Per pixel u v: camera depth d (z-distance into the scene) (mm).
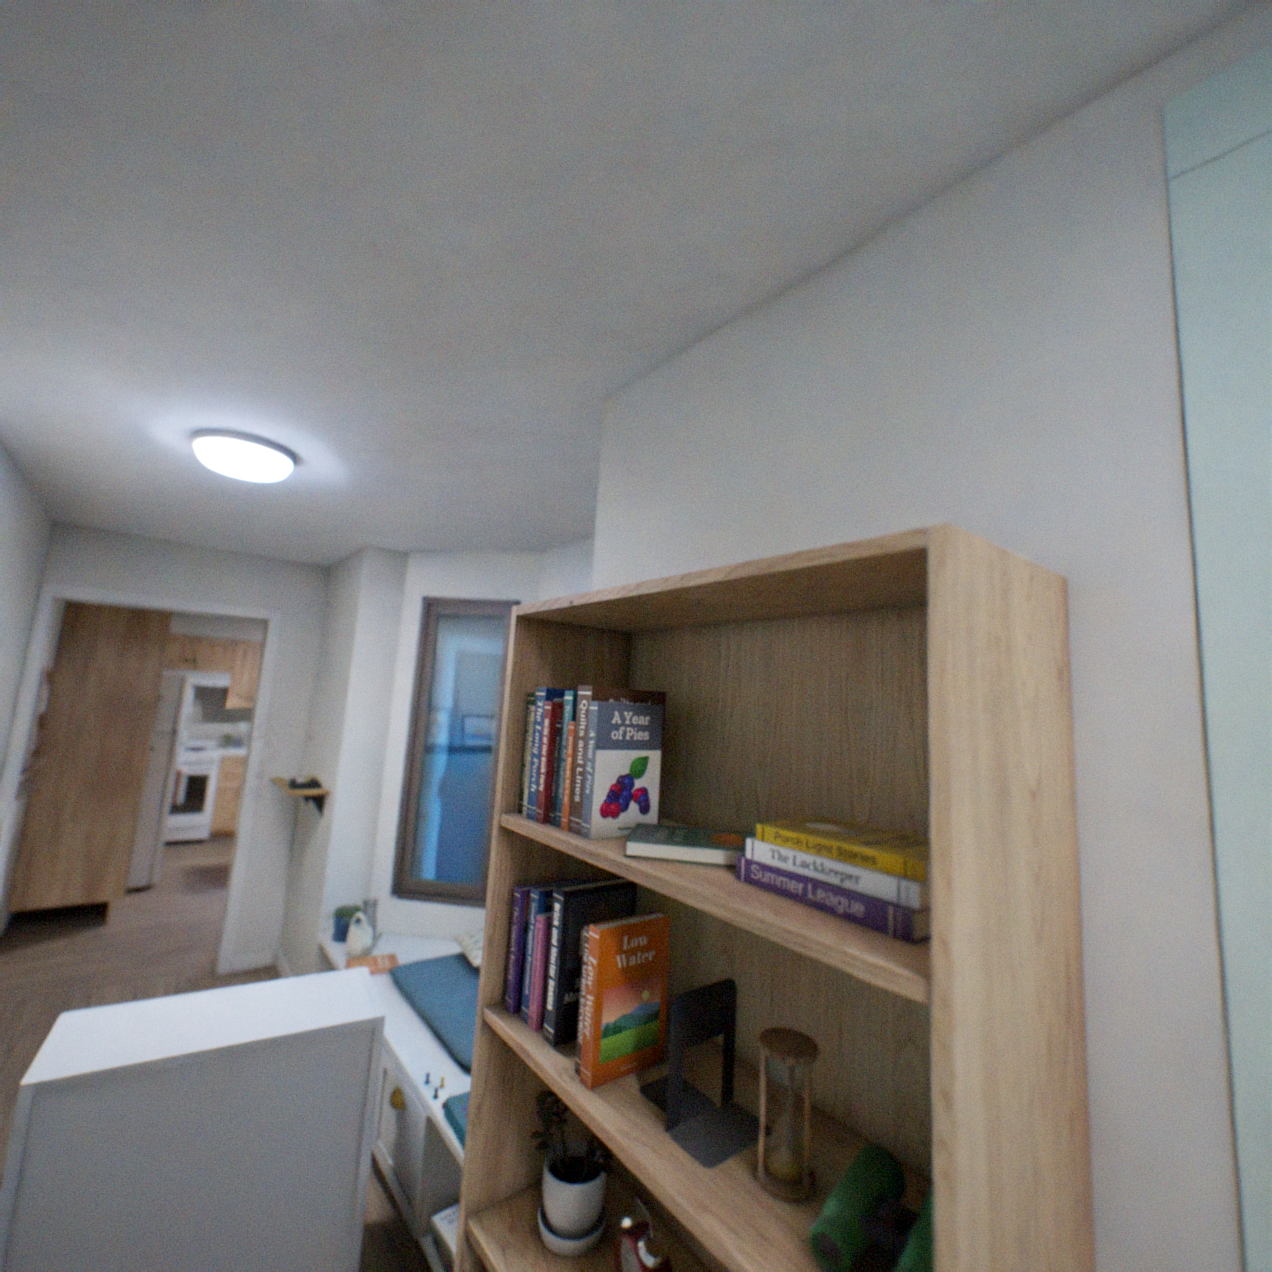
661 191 943
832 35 713
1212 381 640
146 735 4350
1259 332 616
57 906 4405
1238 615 601
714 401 1258
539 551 3276
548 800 1076
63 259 1182
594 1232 1022
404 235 1066
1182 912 607
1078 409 737
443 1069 2001
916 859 630
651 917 978
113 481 2525
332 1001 1790
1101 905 657
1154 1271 589
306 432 1920
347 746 3219
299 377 1580
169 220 1064
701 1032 843
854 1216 628
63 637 4124
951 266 889
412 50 758
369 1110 1692
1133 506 682
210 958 3730
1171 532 653
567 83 787
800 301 1110
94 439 2083
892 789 846
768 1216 674
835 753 922
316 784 3305
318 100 830
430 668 3304
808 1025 898
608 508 1515
